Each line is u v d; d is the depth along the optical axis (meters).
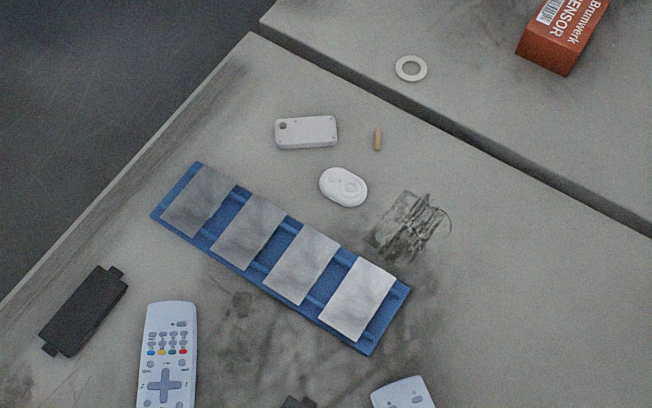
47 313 0.674
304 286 0.672
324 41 0.843
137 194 0.739
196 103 0.798
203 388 0.639
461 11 0.868
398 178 0.749
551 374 0.646
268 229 0.701
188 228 0.702
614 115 0.790
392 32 0.851
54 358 0.653
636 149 0.768
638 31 0.852
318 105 0.797
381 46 0.840
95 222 0.723
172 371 0.625
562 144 0.771
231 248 0.691
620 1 0.876
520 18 0.862
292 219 0.719
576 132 0.779
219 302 0.680
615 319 0.672
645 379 0.644
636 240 0.714
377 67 0.824
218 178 0.731
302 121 0.773
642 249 0.709
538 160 0.761
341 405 0.632
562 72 0.811
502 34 0.849
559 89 0.808
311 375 0.645
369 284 0.673
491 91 0.807
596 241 0.713
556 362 0.652
